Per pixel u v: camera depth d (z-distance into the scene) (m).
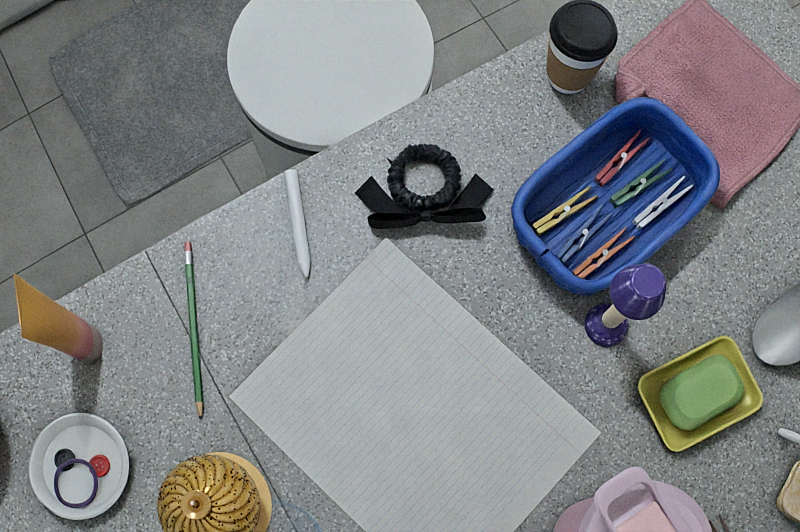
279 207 0.868
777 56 0.914
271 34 1.255
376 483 0.796
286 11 1.265
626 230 0.852
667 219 0.856
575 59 0.807
